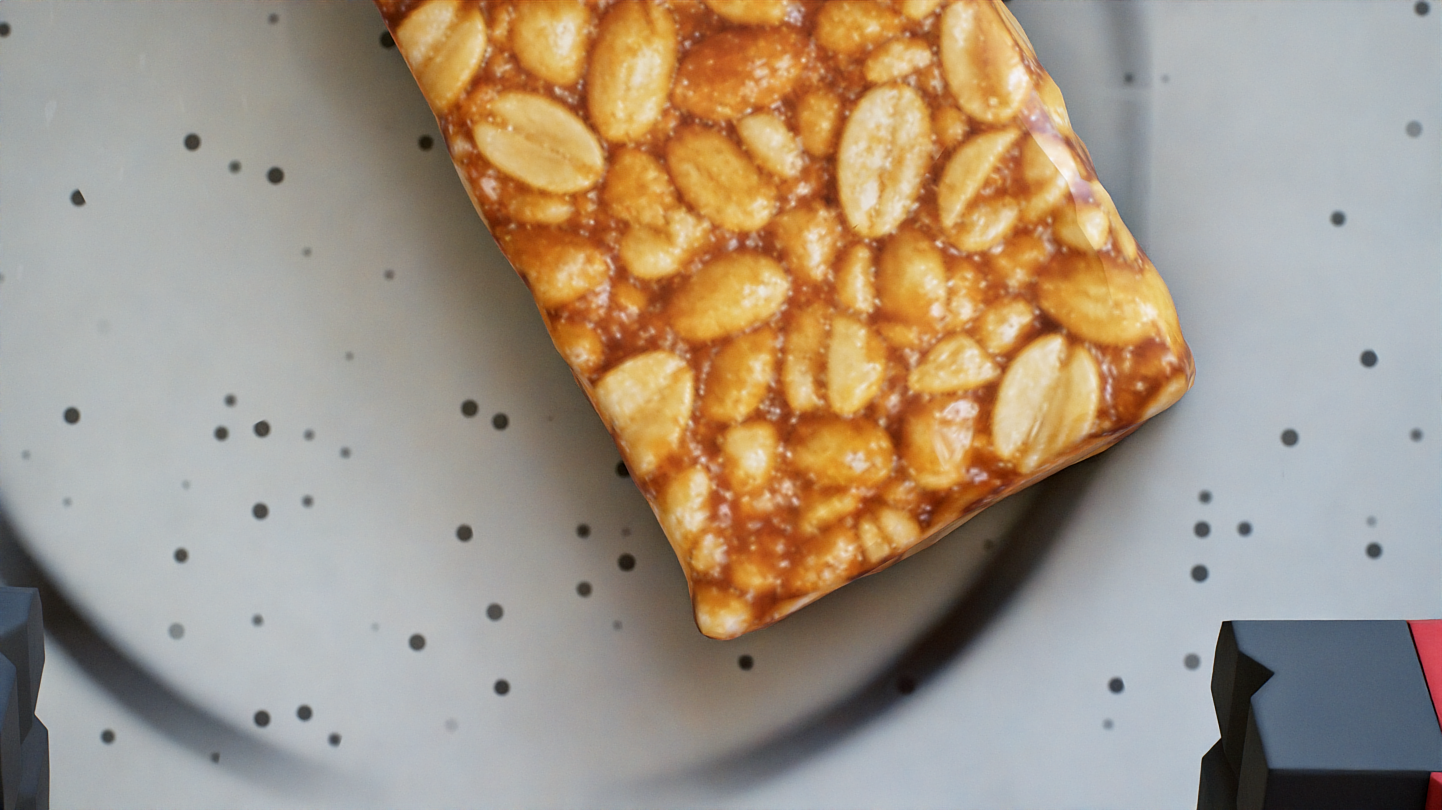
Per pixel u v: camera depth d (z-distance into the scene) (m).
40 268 0.346
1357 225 0.333
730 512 0.325
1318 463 0.334
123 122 0.345
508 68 0.326
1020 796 0.337
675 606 0.340
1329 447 0.334
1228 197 0.334
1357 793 0.209
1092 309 0.321
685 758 0.340
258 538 0.344
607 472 0.341
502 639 0.342
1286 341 0.334
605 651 0.341
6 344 0.347
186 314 0.345
